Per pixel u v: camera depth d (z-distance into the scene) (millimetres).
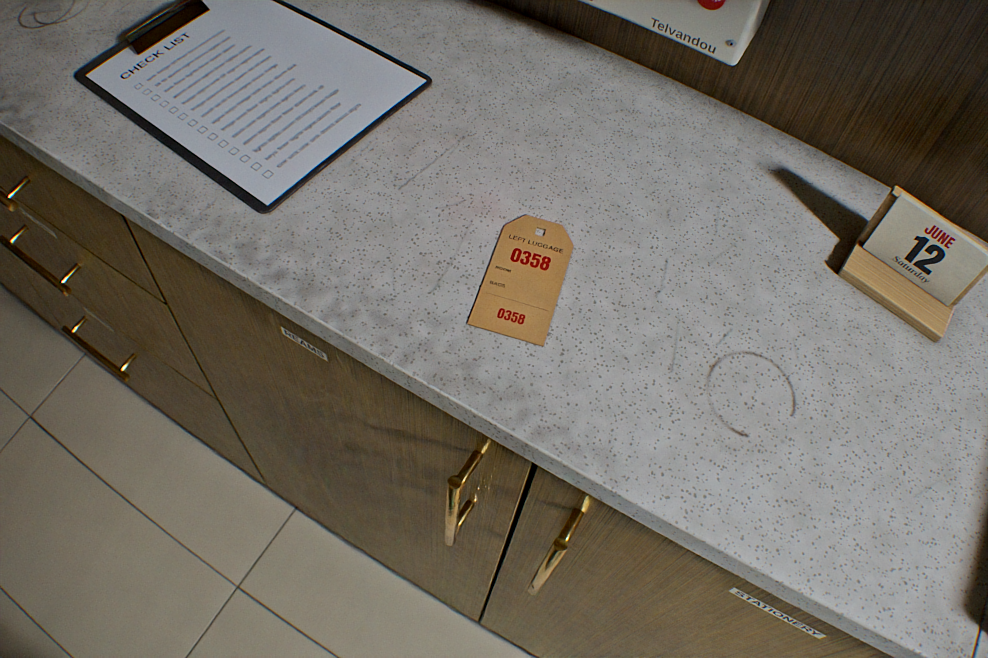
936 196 662
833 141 686
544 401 527
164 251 647
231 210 595
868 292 604
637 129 689
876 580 472
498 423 515
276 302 565
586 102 703
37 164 682
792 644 562
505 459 573
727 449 519
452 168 640
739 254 618
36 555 1244
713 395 542
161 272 698
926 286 598
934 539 491
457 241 597
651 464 508
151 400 1316
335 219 599
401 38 735
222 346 766
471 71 714
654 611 671
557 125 682
